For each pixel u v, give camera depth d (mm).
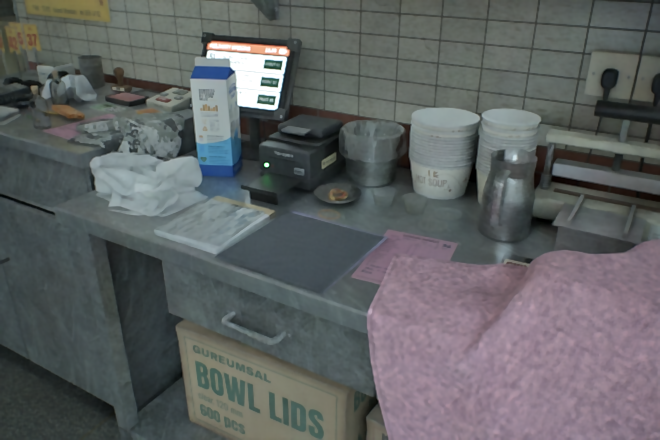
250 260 995
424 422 874
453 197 1241
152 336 1595
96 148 1286
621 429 709
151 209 1177
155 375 1642
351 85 1437
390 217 1158
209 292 1055
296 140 1279
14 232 1531
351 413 1220
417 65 1328
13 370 1932
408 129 1401
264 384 1286
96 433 1688
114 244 1404
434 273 956
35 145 1326
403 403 881
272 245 1044
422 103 1357
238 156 1378
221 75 1259
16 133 1380
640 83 1079
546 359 739
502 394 765
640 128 1139
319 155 1263
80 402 1801
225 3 1541
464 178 1226
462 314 835
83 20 1852
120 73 1728
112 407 1782
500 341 765
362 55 1391
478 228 1104
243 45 1411
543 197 1121
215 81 1254
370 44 1369
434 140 1175
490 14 1204
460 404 823
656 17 1057
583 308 722
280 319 982
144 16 1709
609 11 1092
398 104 1390
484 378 783
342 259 1000
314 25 1428
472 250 1037
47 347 1686
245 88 1401
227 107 1276
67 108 1518
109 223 1128
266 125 1624
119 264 1432
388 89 1389
